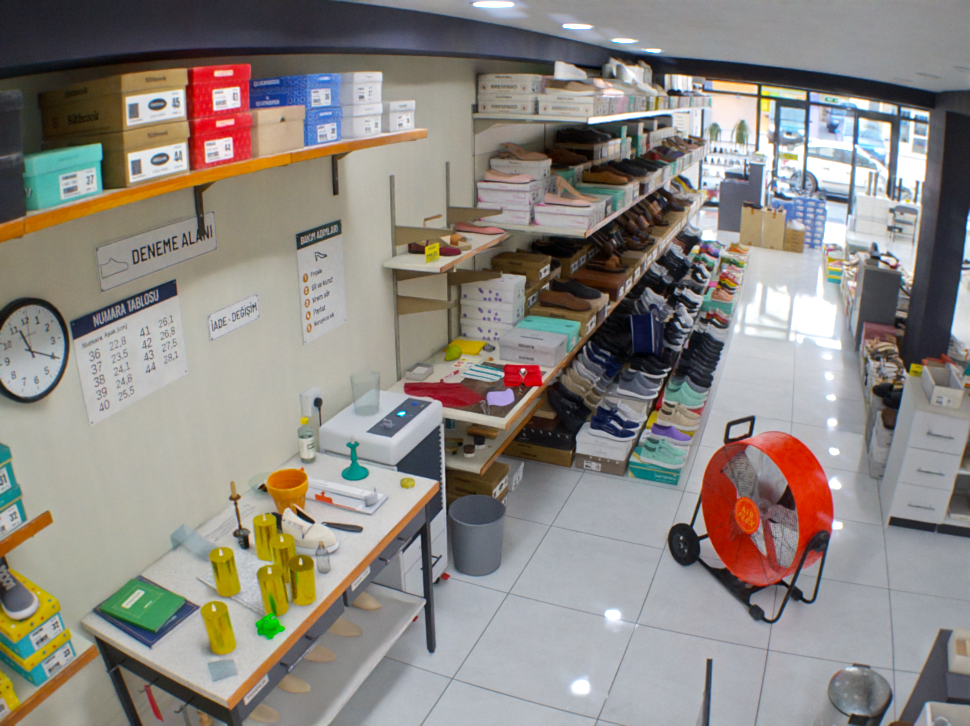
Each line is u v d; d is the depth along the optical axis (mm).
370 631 2654
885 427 4046
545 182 4094
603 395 4933
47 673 1481
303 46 1971
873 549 3476
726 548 3342
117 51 1363
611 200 4251
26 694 1424
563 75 3522
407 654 2939
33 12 1127
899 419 3740
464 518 3554
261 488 2571
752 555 3325
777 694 2627
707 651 2902
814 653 2822
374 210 3100
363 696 2708
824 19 1890
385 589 2889
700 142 8319
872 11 1537
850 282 7220
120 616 1867
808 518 2813
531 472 4335
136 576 2085
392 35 2386
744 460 3243
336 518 2431
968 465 3337
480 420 3150
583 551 3608
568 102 3644
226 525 2372
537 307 4164
